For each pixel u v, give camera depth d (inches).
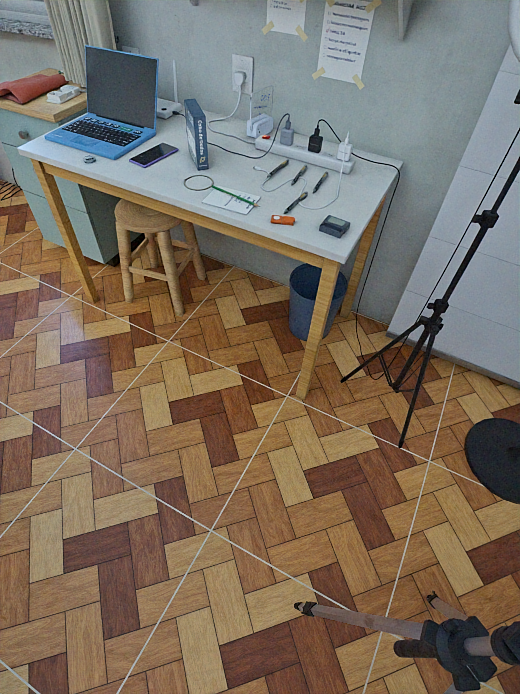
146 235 73.32
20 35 66.48
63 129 53.52
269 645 42.69
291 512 51.81
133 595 45.26
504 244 48.28
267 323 72.47
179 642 42.59
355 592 46.17
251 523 50.80
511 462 55.31
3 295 74.97
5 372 64.01
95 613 43.96
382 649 42.67
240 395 62.78
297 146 50.31
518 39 26.19
